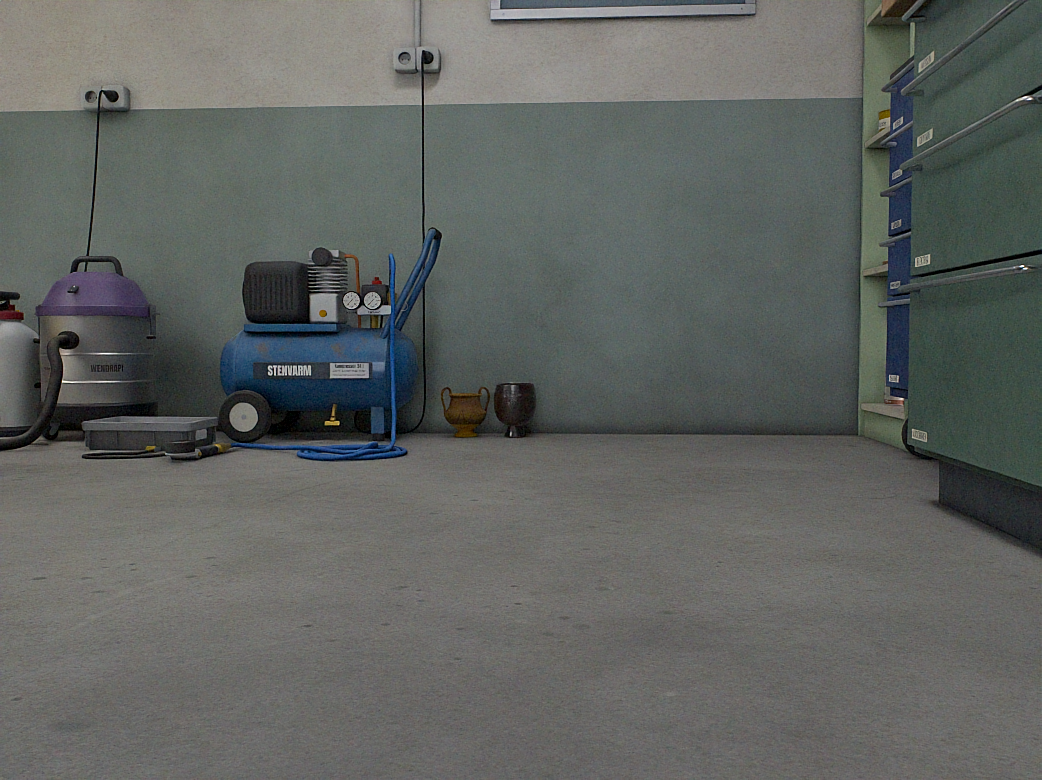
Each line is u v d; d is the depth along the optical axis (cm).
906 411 255.1
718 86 300.0
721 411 304.4
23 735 71.8
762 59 298.8
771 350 302.5
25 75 314.2
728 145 300.6
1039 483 123.2
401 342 281.7
